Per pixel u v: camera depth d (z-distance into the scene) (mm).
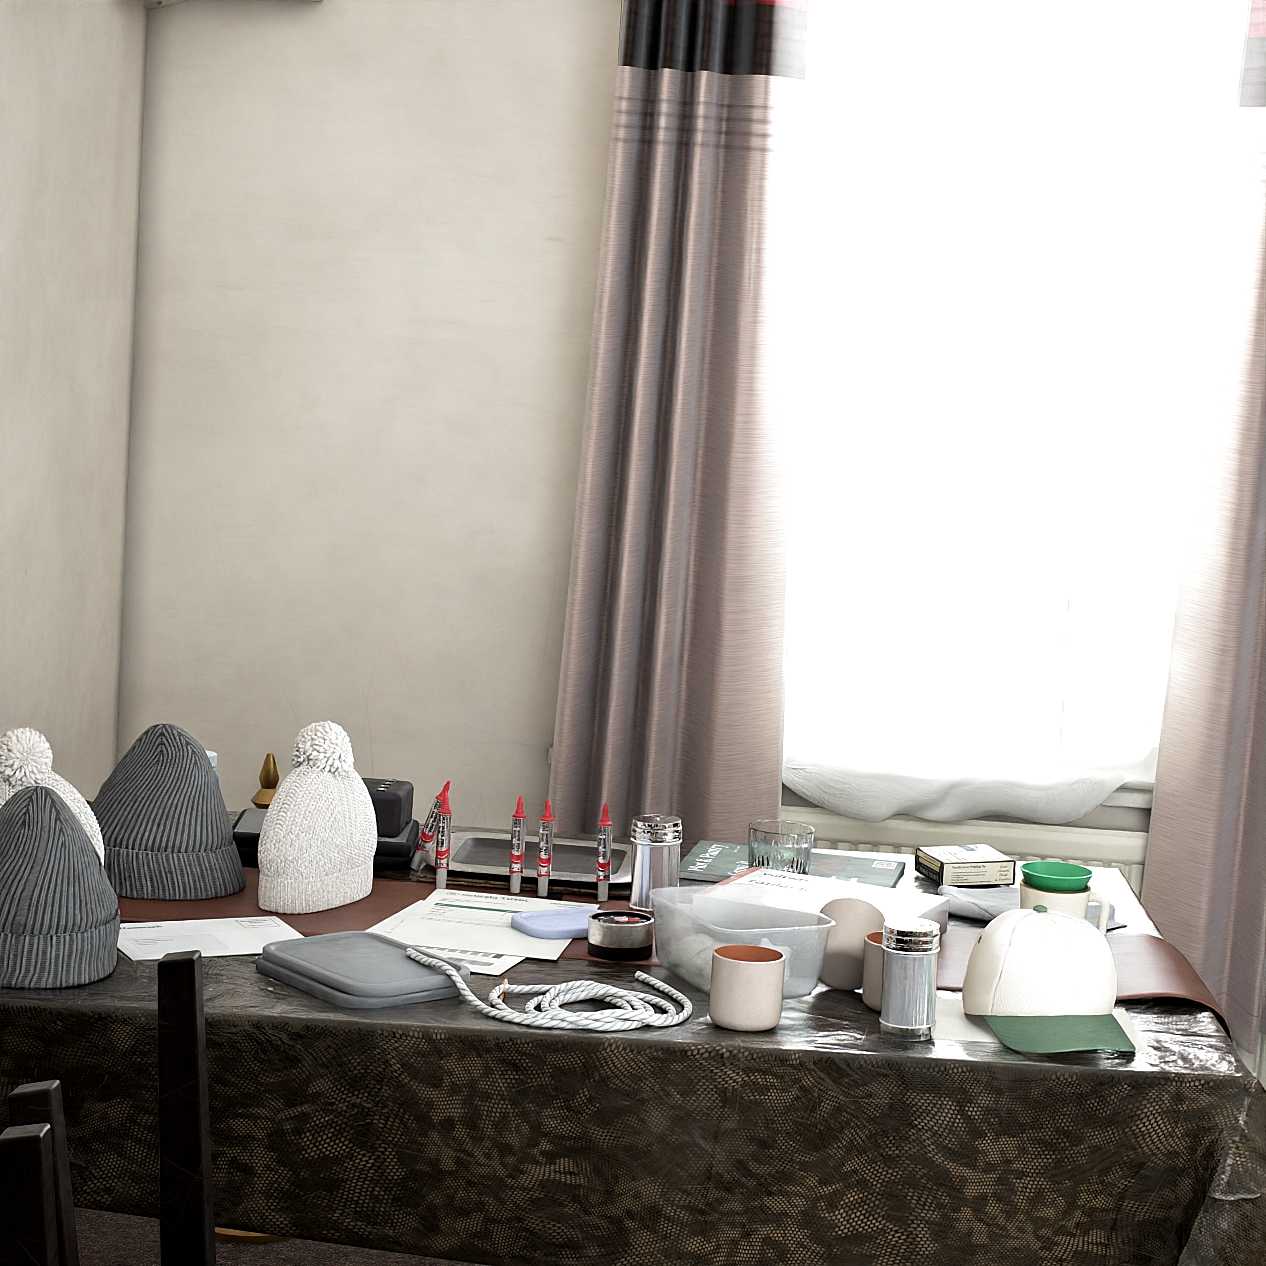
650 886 4060
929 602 5209
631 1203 3535
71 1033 3513
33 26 4431
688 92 5026
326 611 5251
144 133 5162
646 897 4063
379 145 5140
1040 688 10447
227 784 5302
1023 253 5106
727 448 4988
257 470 5226
